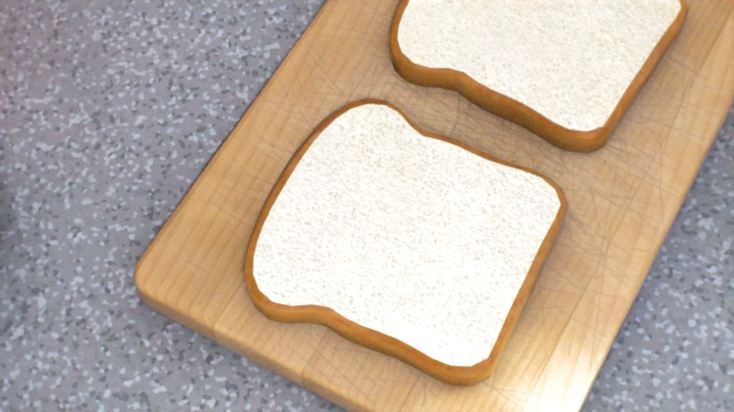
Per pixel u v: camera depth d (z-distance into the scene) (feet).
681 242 1.823
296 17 2.042
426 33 1.892
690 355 1.735
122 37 2.028
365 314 1.663
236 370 1.737
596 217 1.778
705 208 1.850
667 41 1.880
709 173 1.880
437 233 1.722
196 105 1.959
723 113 1.864
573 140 1.806
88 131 1.939
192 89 1.975
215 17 2.045
